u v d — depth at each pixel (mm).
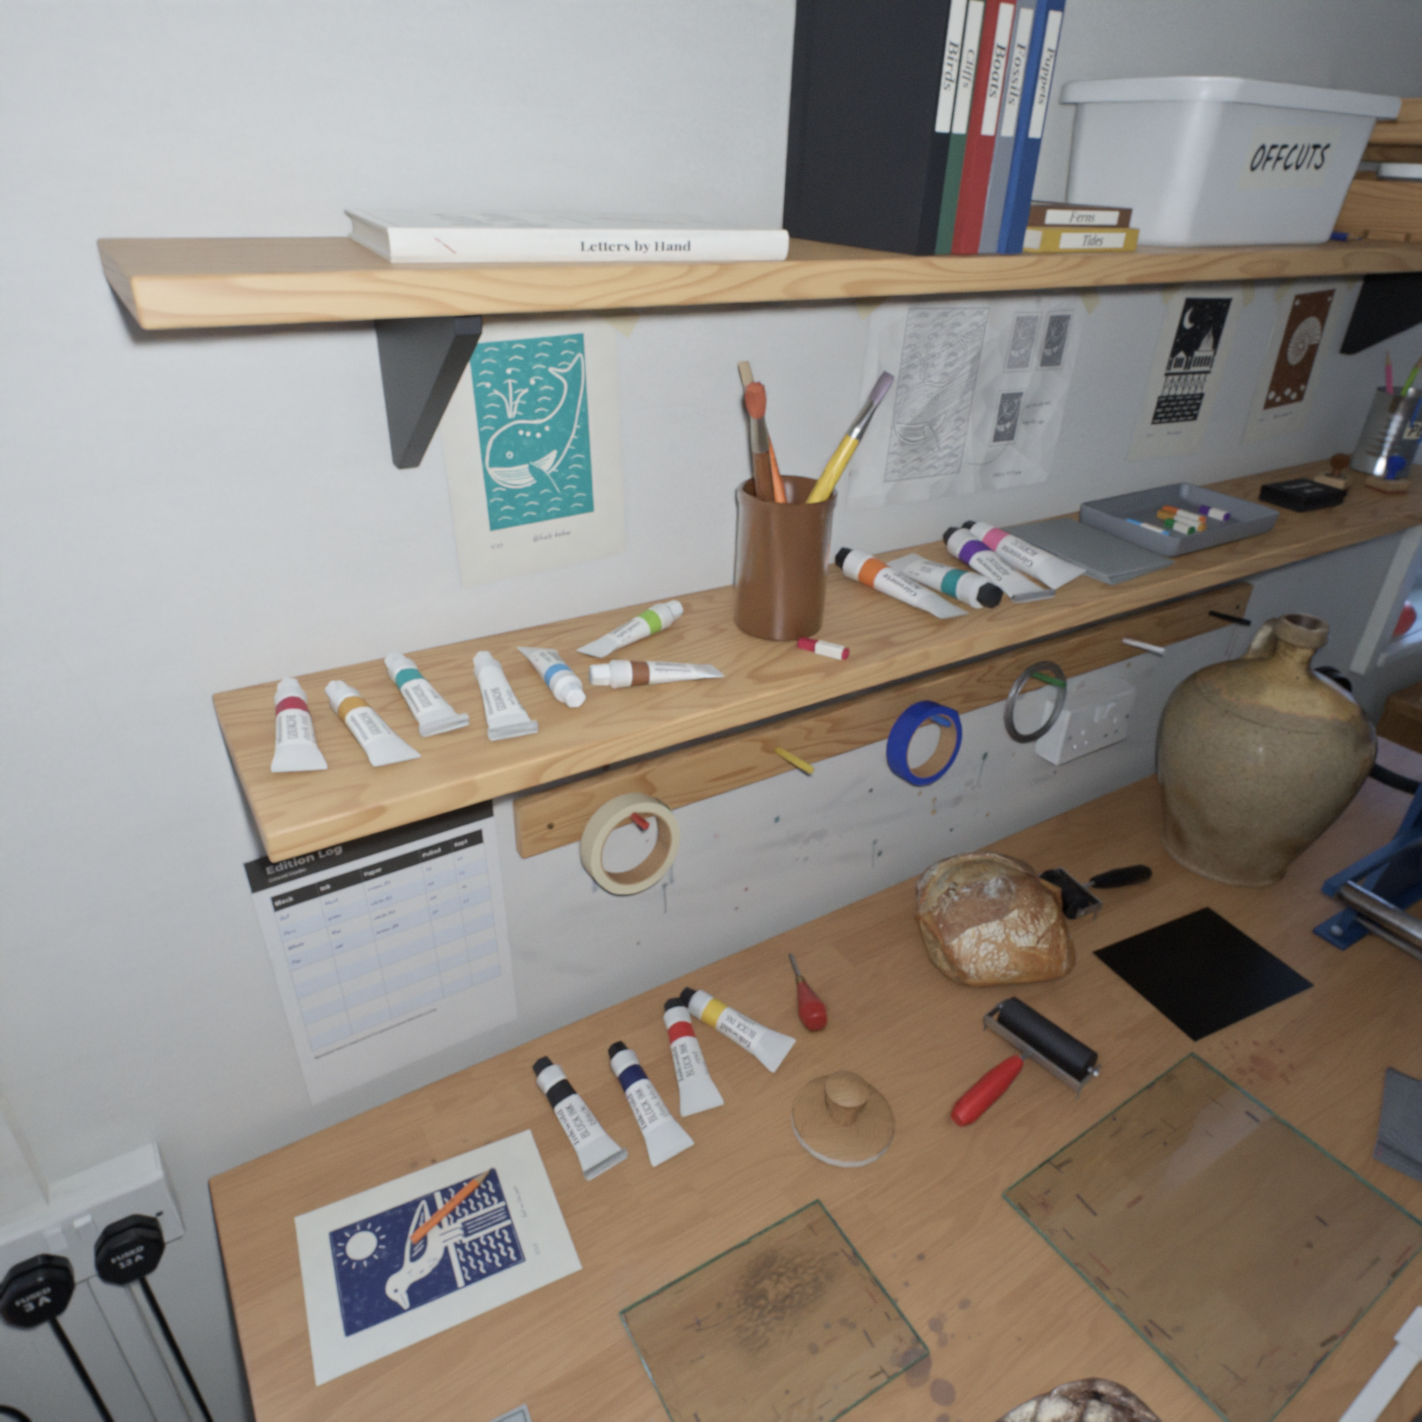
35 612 633
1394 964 1173
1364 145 886
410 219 558
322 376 663
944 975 1130
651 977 1129
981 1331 787
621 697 730
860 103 667
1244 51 989
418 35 607
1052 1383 755
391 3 592
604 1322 782
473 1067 993
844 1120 931
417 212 614
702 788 1008
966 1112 943
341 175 617
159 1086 839
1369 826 1422
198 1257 947
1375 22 1075
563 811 921
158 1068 831
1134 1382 758
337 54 589
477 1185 876
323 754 648
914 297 899
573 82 666
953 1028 1061
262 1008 861
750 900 1165
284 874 812
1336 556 1593
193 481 649
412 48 608
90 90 537
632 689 741
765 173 770
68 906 729
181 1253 934
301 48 578
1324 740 1150
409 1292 796
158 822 737
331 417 677
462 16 615
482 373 718
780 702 754
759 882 1159
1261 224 863
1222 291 1134
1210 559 1038
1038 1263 837
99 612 653
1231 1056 1042
